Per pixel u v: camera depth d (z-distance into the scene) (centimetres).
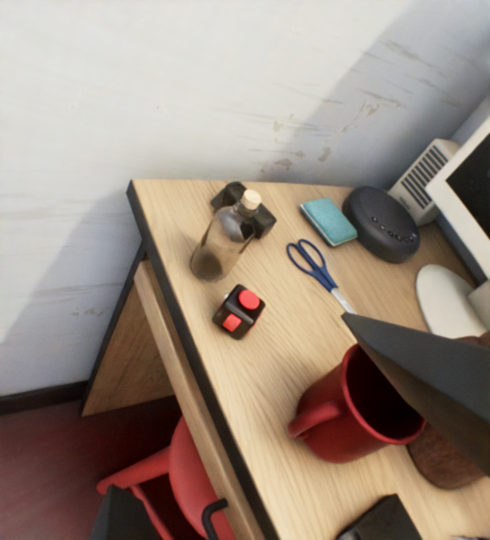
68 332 72.8
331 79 48.6
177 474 57.1
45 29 29.6
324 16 40.0
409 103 58.3
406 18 43.7
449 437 7.1
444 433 7.3
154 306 49.4
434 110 62.1
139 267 52.0
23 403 87.5
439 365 5.9
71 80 34.9
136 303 62.6
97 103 38.4
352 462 36.7
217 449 42.0
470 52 52.8
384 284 54.8
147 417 105.7
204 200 48.3
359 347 34.1
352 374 38.5
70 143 40.9
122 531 7.9
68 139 40.4
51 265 55.8
